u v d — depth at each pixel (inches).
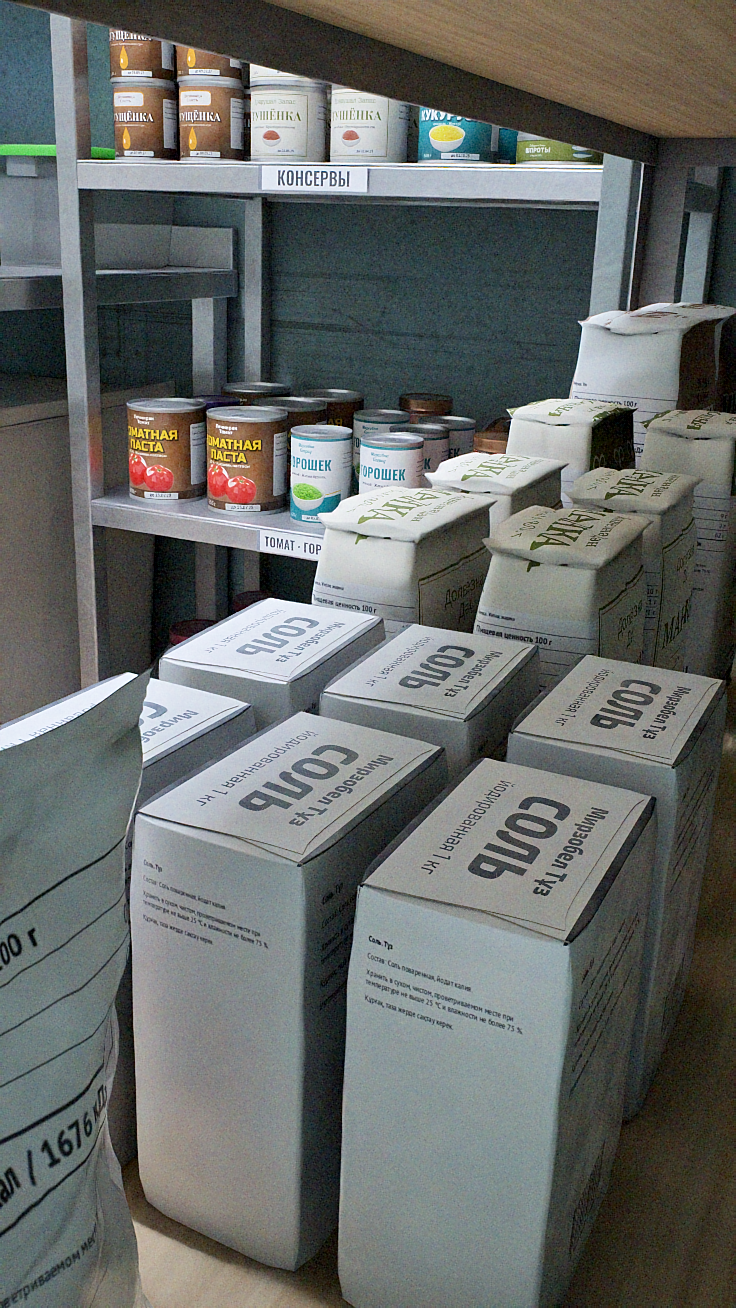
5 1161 9.62
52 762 9.88
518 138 47.74
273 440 57.04
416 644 19.05
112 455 70.26
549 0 18.59
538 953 11.28
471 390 68.16
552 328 65.15
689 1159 16.18
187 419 58.64
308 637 19.18
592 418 29.35
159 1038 14.02
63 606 69.11
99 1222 10.36
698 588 29.23
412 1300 13.23
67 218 55.68
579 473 29.68
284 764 14.64
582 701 16.95
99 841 10.55
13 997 9.63
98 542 60.89
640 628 22.60
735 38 21.48
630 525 21.75
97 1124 10.36
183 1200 14.64
